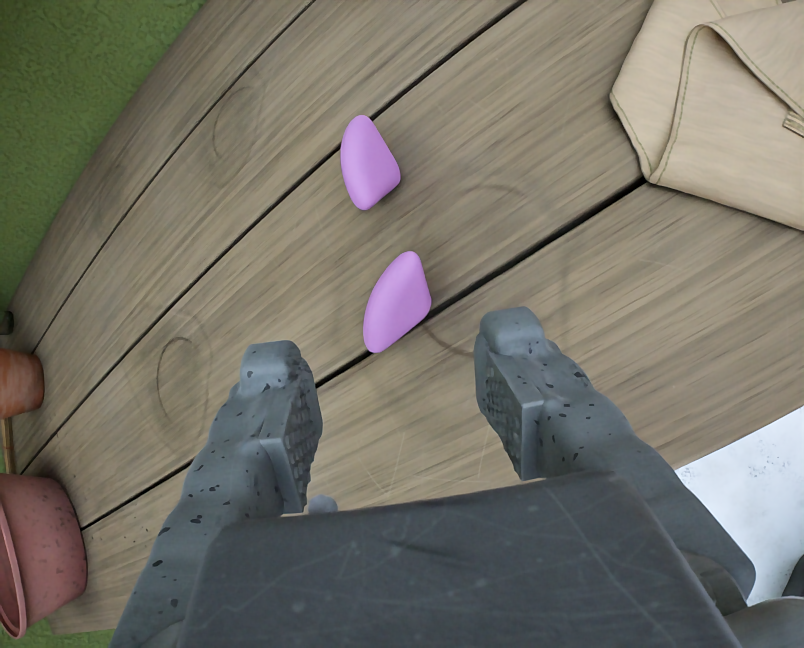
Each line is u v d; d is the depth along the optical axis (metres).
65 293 0.565
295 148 0.353
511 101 0.267
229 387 0.383
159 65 0.469
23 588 0.438
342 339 0.324
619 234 0.235
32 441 0.637
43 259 0.617
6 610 0.513
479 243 0.276
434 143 0.293
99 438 0.507
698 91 0.208
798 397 0.187
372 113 0.318
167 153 0.445
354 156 0.260
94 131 0.529
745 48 0.186
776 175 0.183
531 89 0.261
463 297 0.282
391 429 0.302
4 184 0.520
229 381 0.383
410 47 0.303
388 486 0.302
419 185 0.297
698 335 0.214
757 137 0.194
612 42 0.236
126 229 0.481
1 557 0.566
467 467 0.275
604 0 0.237
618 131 0.236
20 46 0.381
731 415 0.204
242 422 0.113
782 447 0.334
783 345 0.192
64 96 0.463
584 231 0.245
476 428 0.273
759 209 0.192
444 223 0.288
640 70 0.218
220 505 0.087
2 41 0.365
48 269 0.604
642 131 0.225
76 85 0.460
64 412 0.563
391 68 0.311
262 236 0.367
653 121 0.222
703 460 0.369
